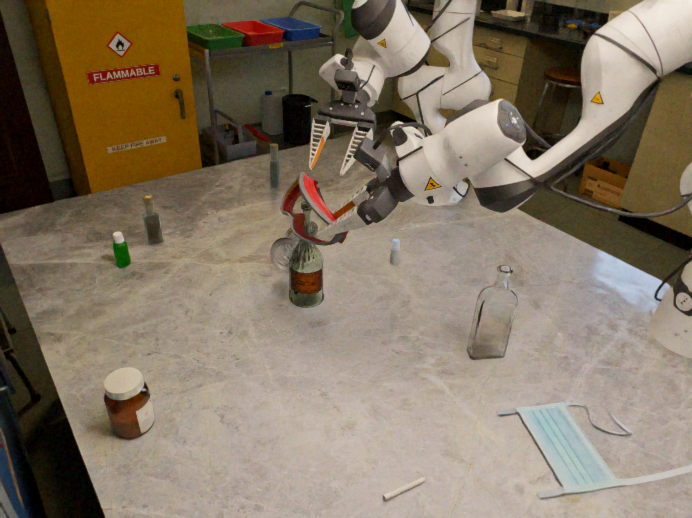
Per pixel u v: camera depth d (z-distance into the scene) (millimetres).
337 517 813
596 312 1248
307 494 843
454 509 830
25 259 1352
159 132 2822
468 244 1481
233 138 3232
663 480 884
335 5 3548
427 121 1544
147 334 1136
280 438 929
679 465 909
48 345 1099
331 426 953
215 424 949
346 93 1090
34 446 1727
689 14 741
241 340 1131
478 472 885
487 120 772
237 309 1215
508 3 3665
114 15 2454
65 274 1304
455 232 1533
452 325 1193
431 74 1494
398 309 1234
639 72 778
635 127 3402
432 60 3817
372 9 1025
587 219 3118
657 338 1170
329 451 910
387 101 4278
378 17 1028
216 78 3366
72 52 2422
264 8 3343
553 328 1196
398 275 1347
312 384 1034
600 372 1087
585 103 835
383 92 4212
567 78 3138
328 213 988
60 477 1639
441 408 995
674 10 747
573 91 3659
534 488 864
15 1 2600
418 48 1087
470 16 1422
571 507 839
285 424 954
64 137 2884
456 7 1401
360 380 1047
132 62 2589
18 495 969
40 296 1231
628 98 801
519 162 867
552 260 1427
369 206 874
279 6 3394
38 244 1411
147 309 1205
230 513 813
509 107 789
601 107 810
